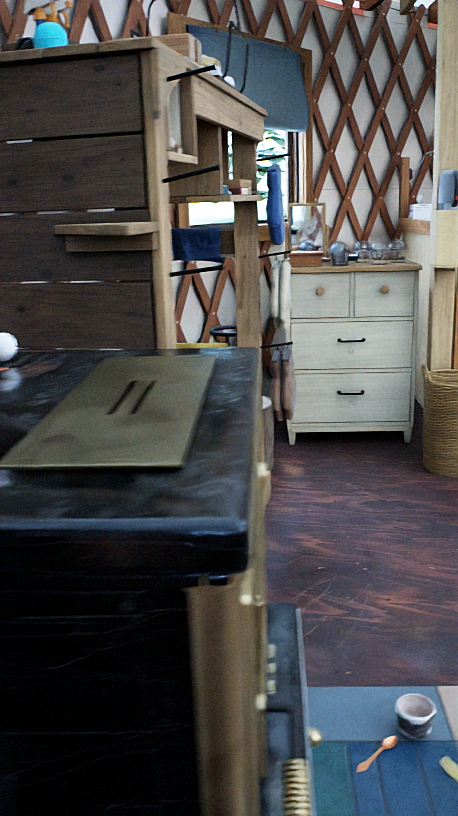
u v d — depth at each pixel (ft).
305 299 10.608
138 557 1.709
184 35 5.914
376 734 4.526
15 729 1.935
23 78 4.598
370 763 4.287
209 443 2.238
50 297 4.984
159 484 1.923
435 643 6.120
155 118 4.390
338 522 8.515
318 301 10.606
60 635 1.842
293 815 2.019
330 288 10.545
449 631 6.282
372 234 14.605
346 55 13.197
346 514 8.724
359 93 13.611
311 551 7.833
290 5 11.984
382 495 9.242
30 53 4.489
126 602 1.799
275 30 11.817
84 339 5.015
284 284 8.281
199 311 11.299
